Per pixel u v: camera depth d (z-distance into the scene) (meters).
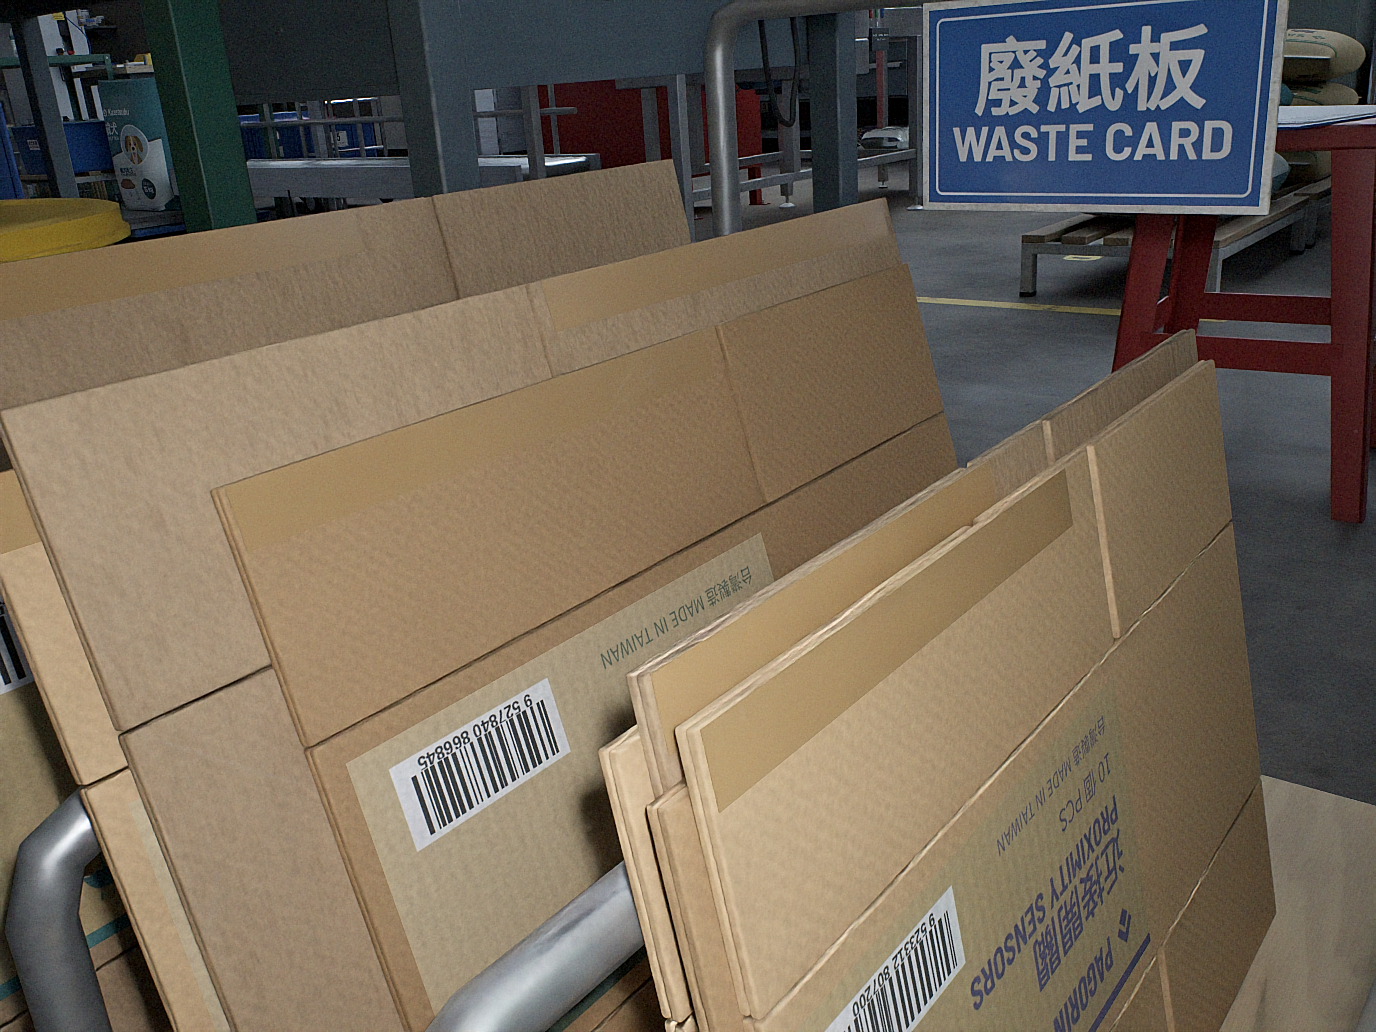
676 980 0.334
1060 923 0.469
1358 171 1.418
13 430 0.373
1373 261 1.432
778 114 1.355
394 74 1.125
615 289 0.575
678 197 0.868
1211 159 0.710
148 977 0.562
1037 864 0.454
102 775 0.391
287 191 4.965
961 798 0.411
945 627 0.403
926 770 0.393
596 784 0.527
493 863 0.482
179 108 1.135
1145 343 1.599
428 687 0.470
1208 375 0.611
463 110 1.068
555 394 0.530
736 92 4.612
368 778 0.444
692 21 1.356
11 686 0.523
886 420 0.726
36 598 0.381
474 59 1.125
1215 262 2.699
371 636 0.451
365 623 0.450
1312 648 1.215
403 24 1.034
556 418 0.529
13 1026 0.518
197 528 0.413
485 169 4.234
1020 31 0.754
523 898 0.492
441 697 0.472
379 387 0.473
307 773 0.435
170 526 0.407
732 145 0.911
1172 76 0.709
